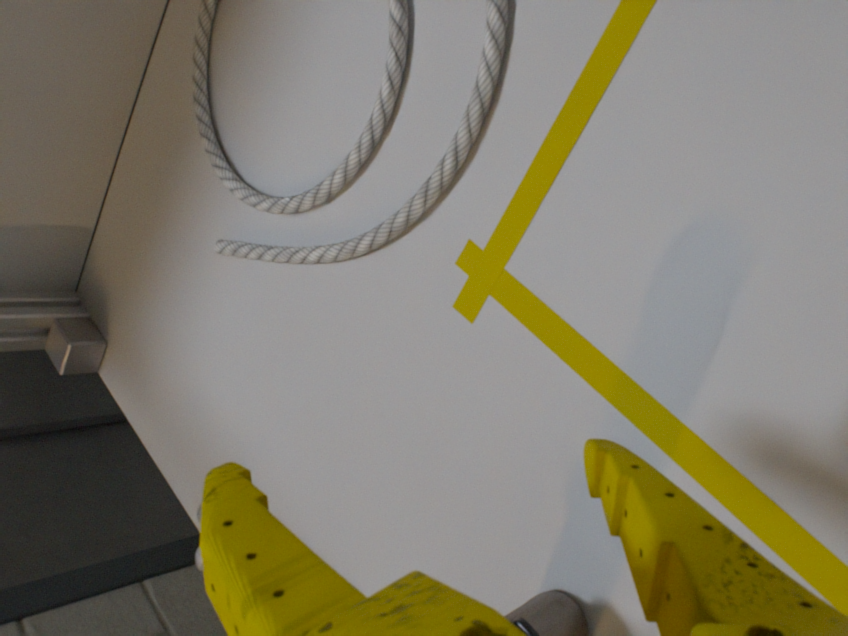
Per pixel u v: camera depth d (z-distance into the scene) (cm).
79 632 110.5
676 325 23.9
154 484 157.9
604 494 14.2
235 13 39.0
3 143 41.9
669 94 23.9
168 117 43.3
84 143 45.2
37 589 111.9
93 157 46.2
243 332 38.9
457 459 29.8
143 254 45.4
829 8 20.8
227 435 40.0
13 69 39.8
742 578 10.4
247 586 10.3
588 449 14.8
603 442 14.5
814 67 21.1
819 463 21.2
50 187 45.5
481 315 29.0
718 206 23.0
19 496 139.0
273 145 37.0
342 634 8.0
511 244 28.0
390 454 32.2
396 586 8.8
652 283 24.4
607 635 25.7
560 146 26.5
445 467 30.2
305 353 35.7
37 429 153.1
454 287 29.8
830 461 21.0
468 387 29.4
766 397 22.2
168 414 43.8
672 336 24.0
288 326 36.5
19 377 160.8
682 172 23.7
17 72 40.1
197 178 41.4
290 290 36.4
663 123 24.1
